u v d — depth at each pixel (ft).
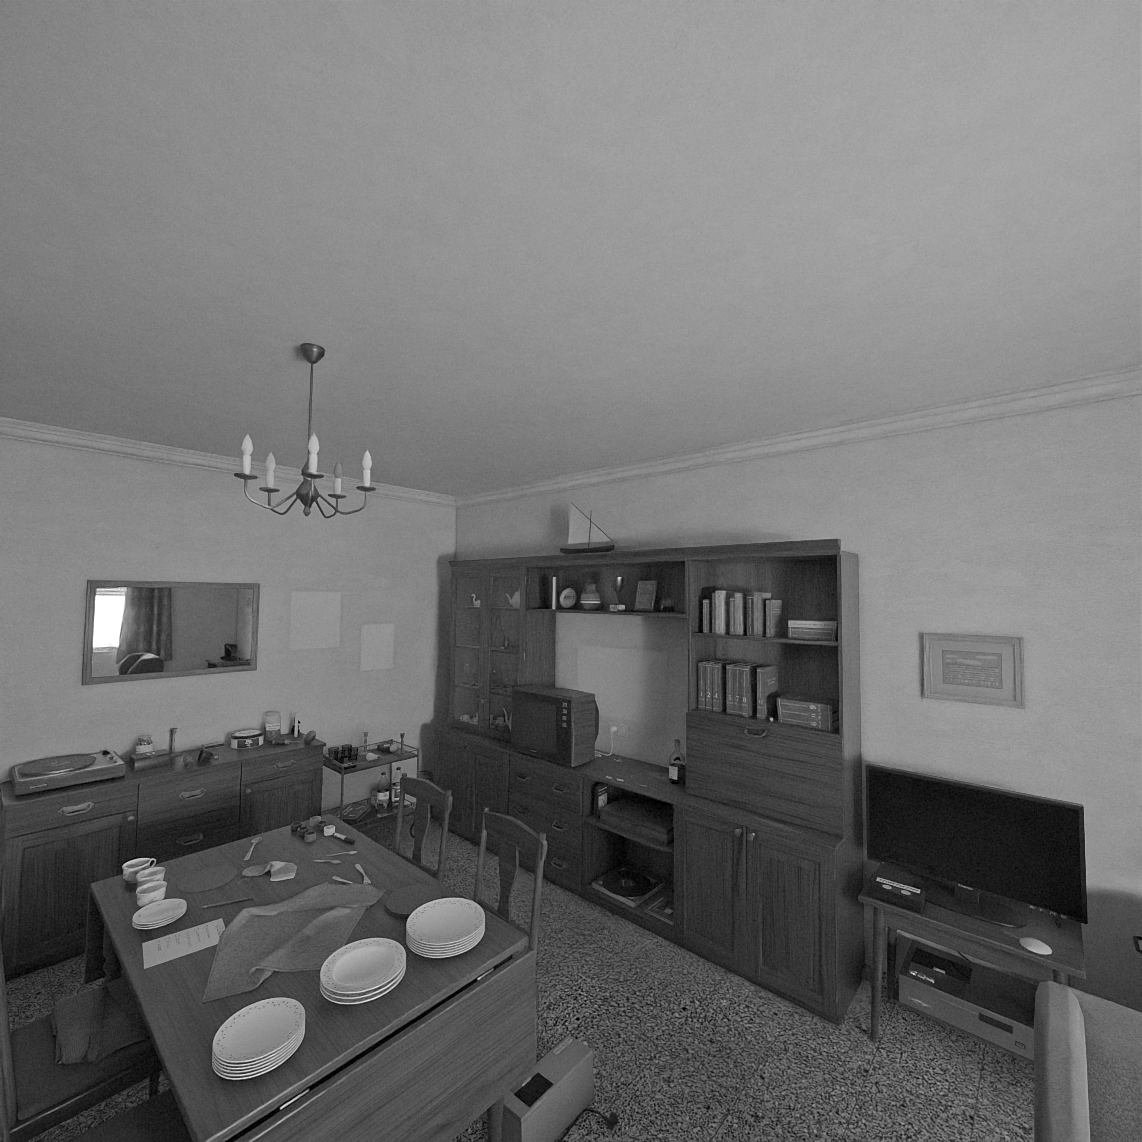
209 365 7.001
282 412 8.794
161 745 10.916
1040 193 3.893
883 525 8.741
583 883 10.733
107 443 10.284
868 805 8.070
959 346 6.256
